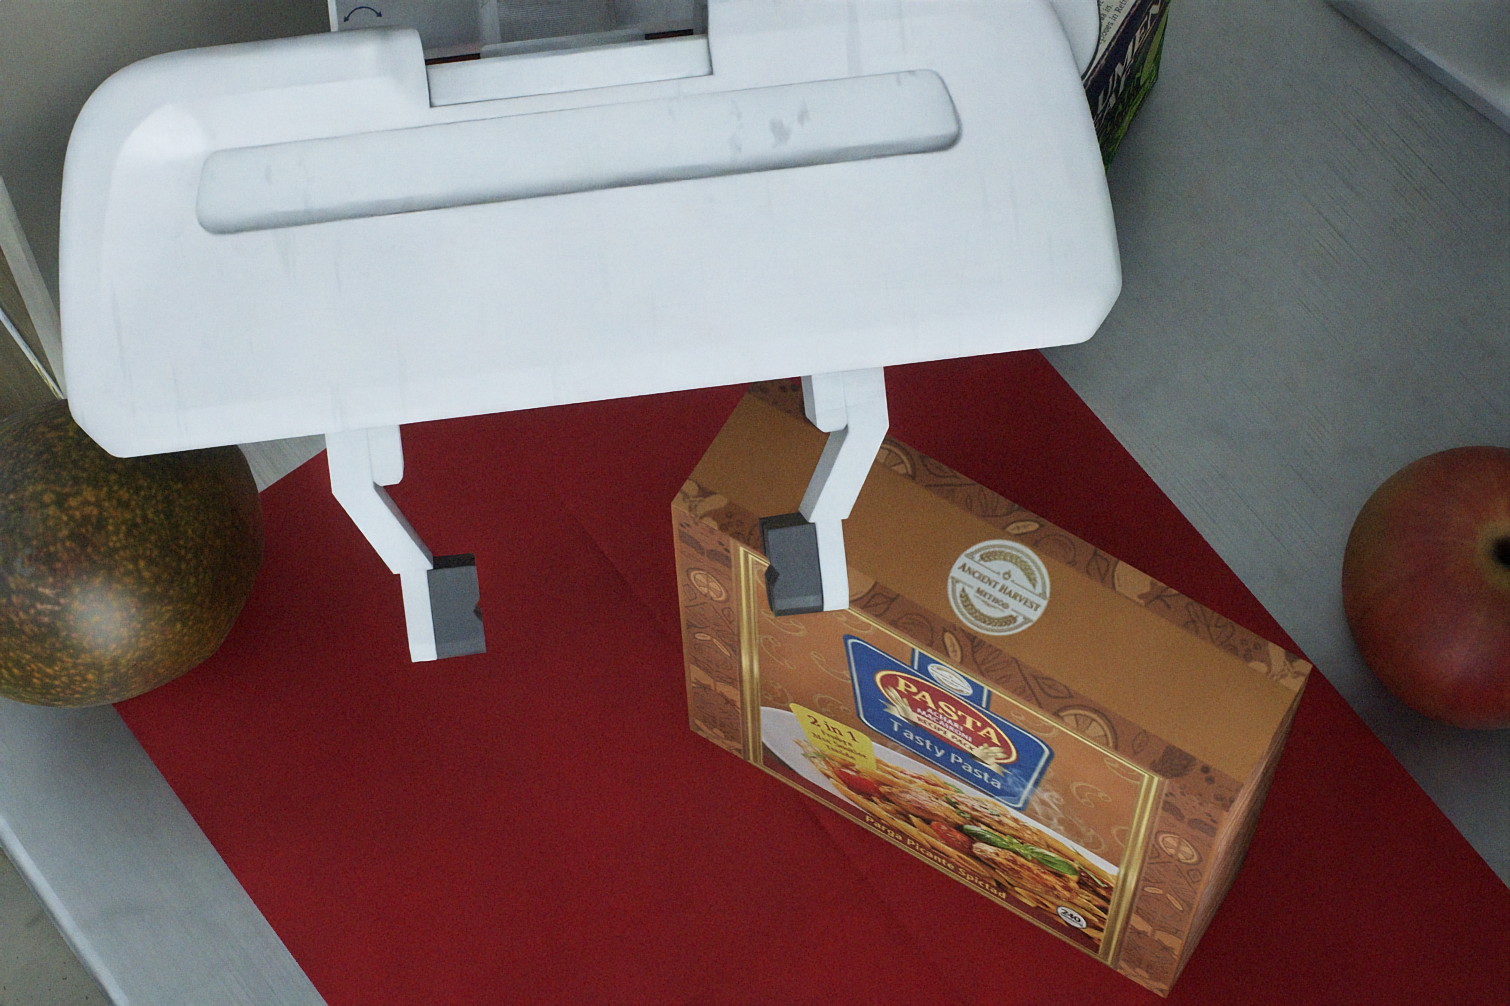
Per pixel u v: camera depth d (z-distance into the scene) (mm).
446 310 648
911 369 872
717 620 759
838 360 657
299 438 868
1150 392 870
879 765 778
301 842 823
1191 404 868
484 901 816
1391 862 816
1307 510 856
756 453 721
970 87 652
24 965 1727
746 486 718
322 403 648
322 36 632
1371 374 871
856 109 653
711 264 652
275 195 645
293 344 646
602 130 649
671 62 639
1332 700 834
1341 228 889
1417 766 827
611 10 701
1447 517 785
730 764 829
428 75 643
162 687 840
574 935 812
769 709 788
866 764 783
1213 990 804
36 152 947
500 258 648
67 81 931
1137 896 756
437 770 830
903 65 651
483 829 823
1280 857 817
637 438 866
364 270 646
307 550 854
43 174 958
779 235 652
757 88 651
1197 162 897
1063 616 705
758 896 815
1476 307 878
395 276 647
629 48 634
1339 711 832
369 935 813
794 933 811
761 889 816
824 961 809
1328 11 916
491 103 644
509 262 648
